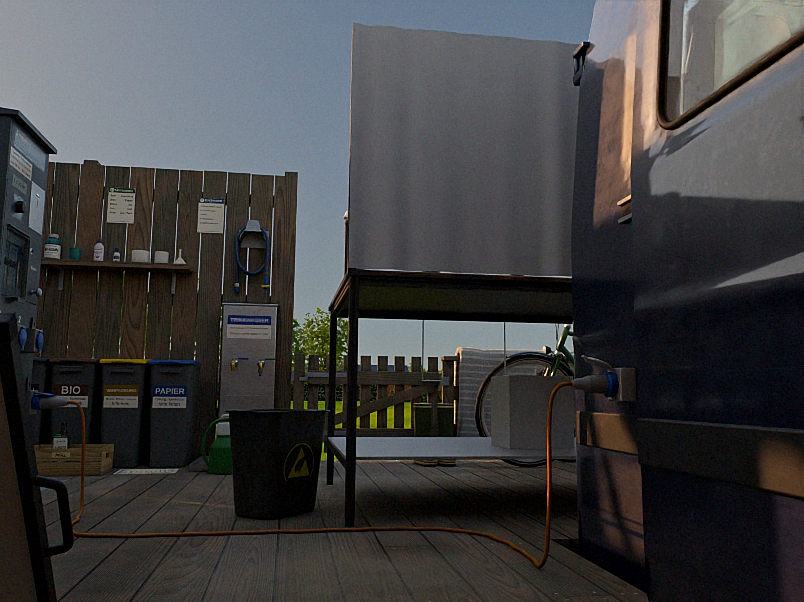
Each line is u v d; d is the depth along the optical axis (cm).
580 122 224.8
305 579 168.7
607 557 192.9
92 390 406.9
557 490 330.0
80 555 190.6
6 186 233.8
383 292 286.6
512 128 259.3
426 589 161.3
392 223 246.9
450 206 252.1
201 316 464.0
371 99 253.0
